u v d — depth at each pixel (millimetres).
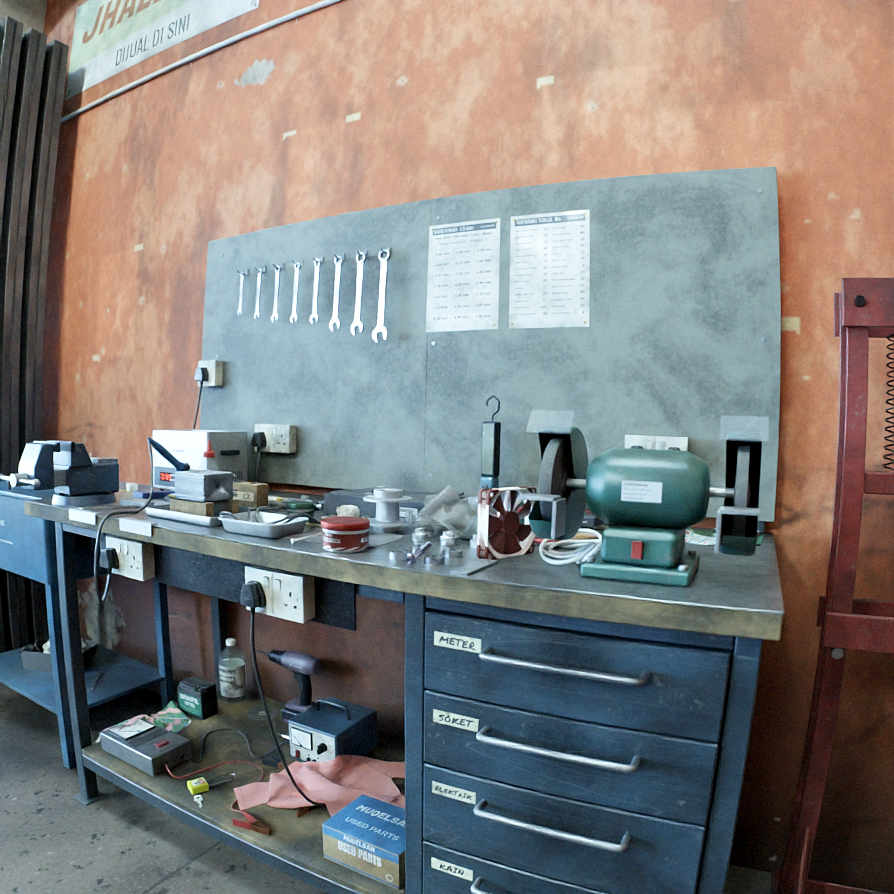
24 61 2266
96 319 2457
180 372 2217
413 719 1082
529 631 973
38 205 2401
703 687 859
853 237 1282
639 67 1468
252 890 1330
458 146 1700
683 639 878
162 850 1436
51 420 2641
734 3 1352
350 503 1520
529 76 1598
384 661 1873
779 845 1388
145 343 2307
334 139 1885
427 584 988
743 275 1359
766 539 1301
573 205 1525
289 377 1930
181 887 1310
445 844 1057
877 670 1291
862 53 1236
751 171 1333
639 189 1451
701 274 1401
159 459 1867
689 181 1397
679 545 949
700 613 810
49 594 1720
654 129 1465
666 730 883
